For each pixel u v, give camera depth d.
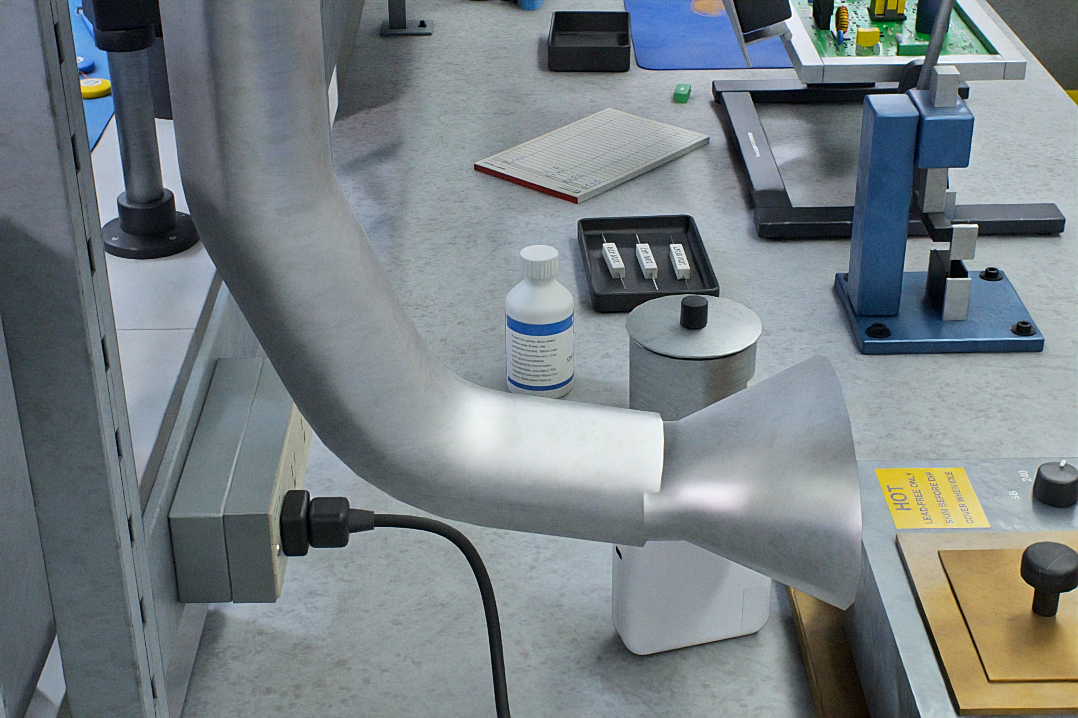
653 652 0.940
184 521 0.844
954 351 1.253
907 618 0.831
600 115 1.693
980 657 0.795
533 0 2.028
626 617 0.926
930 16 1.497
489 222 1.476
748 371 1.093
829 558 0.728
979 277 1.342
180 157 0.692
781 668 0.932
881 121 1.207
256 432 0.912
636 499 0.756
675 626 0.935
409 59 1.875
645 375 1.092
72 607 0.663
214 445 0.900
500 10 2.036
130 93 1.372
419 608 0.983
